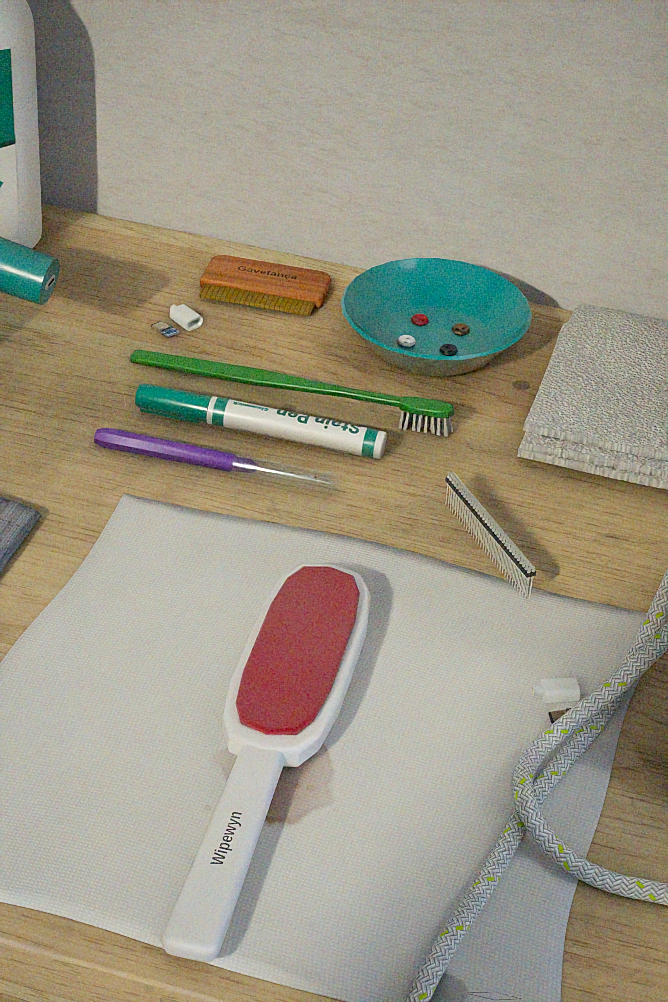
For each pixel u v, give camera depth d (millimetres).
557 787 907
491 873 852
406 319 1203
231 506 1059
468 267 1215
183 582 1007
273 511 1057
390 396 1119
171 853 864
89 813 880
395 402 1116
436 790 902
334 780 904
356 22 1176
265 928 834
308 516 1055
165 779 899
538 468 1099
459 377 1166
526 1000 812
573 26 1138
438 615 997
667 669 975
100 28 1229
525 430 1095
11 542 1016
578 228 1209
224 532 1040
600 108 1161
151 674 953
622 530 1060
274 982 813
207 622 984
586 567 1034
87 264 1243
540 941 836
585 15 1132
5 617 981
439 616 996
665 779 916
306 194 1252
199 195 1275
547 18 1140
